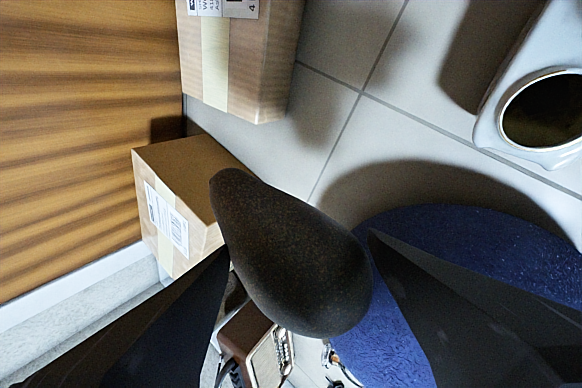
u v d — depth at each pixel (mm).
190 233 325
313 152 308
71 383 53
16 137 288
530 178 191
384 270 104
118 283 622
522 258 151
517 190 199
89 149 359
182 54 302
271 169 368
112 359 58
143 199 389
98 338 66
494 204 212
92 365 57
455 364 69
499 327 52
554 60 117
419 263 79
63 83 291
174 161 348
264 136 349
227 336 448
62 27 262
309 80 272
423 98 213
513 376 51
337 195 312
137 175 361
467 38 181
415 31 198
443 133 214
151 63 352
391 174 258
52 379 55
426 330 81
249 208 116
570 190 180
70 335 602
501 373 54
